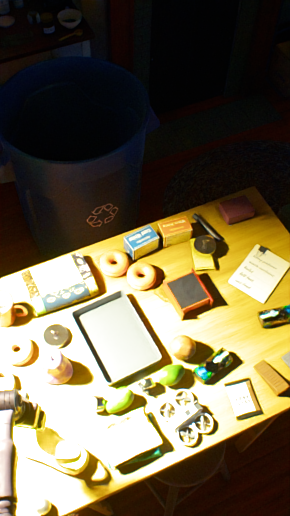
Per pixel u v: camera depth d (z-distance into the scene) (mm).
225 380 1615
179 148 3127
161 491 2133
